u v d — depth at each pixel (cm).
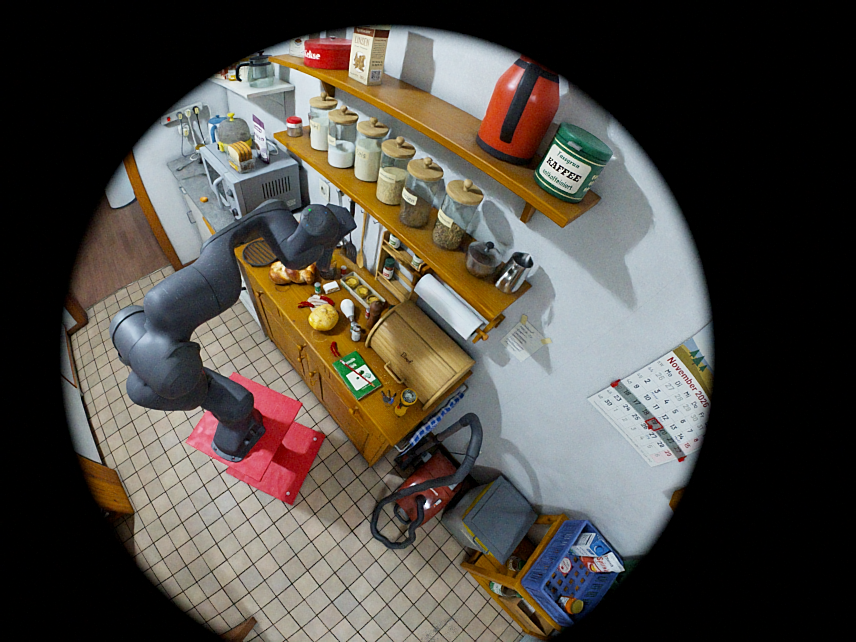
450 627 139.3
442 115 60.7
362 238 118.7
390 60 70.4
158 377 46.1
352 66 64.4
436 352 103.0
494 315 71.2
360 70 63.3
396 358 108.0
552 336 83.4
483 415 132.9
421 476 158.8
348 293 131.2
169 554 134.0
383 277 123.3
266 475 163.6
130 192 252.2
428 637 135.4
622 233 55.2
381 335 109.7
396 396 110.2
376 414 105.4
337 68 69.6
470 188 69.5
